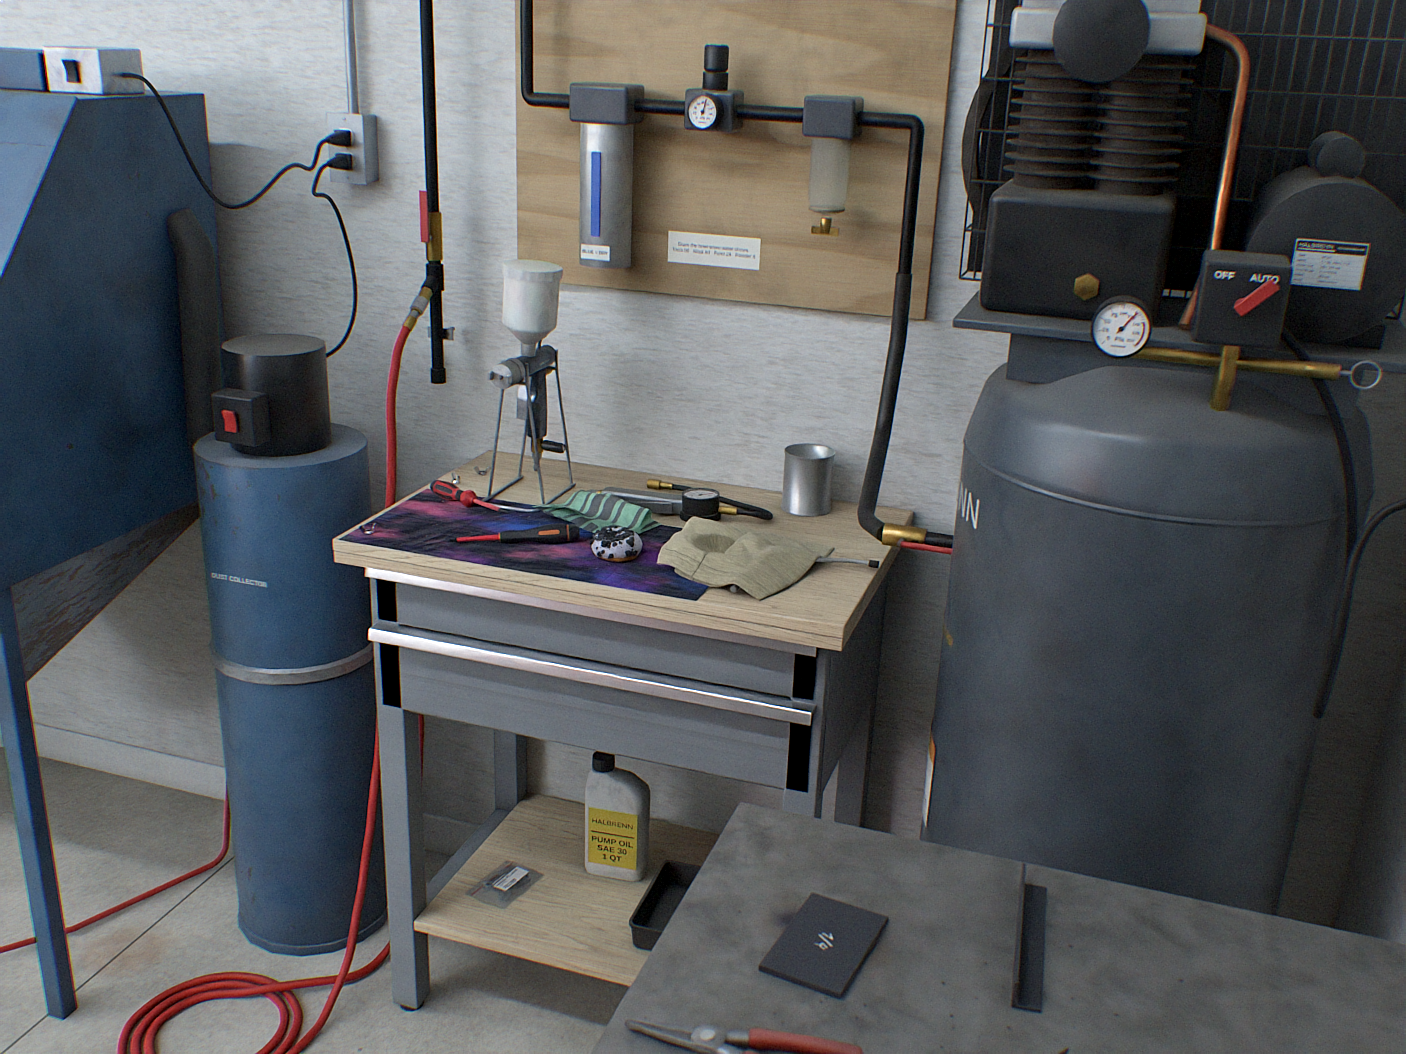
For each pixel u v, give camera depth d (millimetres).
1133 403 1582
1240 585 1569
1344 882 2259
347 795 2474
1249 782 1682
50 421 2119
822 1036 1079
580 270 2323
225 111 2464
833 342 2239
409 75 2325
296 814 2441
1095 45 1496
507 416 2484
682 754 2040
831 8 2050
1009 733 1741
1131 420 1567
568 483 2348
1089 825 1707
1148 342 1591
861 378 2244
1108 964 1178
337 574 2323
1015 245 1661
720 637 1919
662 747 2048
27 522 2105
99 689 3057
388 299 2484
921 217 2109
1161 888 1717
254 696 2358
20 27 2547
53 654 2624
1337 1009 1134
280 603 2292
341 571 2327
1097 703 1651
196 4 2412
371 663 2460
